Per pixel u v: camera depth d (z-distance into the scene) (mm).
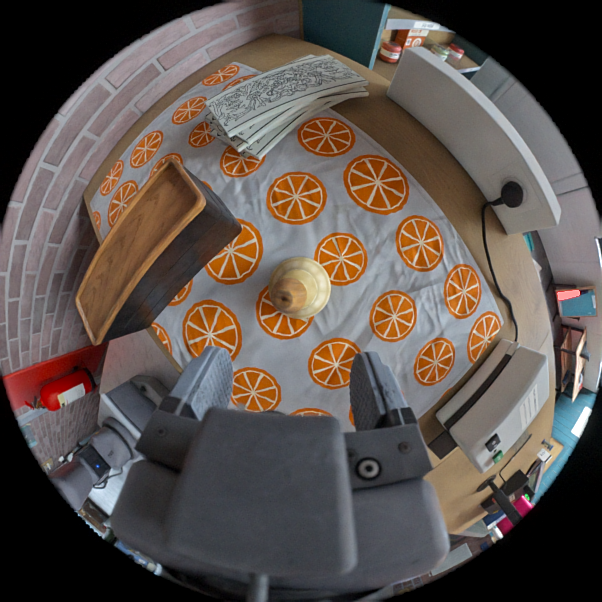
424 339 281
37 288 273
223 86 247
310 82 200
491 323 273
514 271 261
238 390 300
